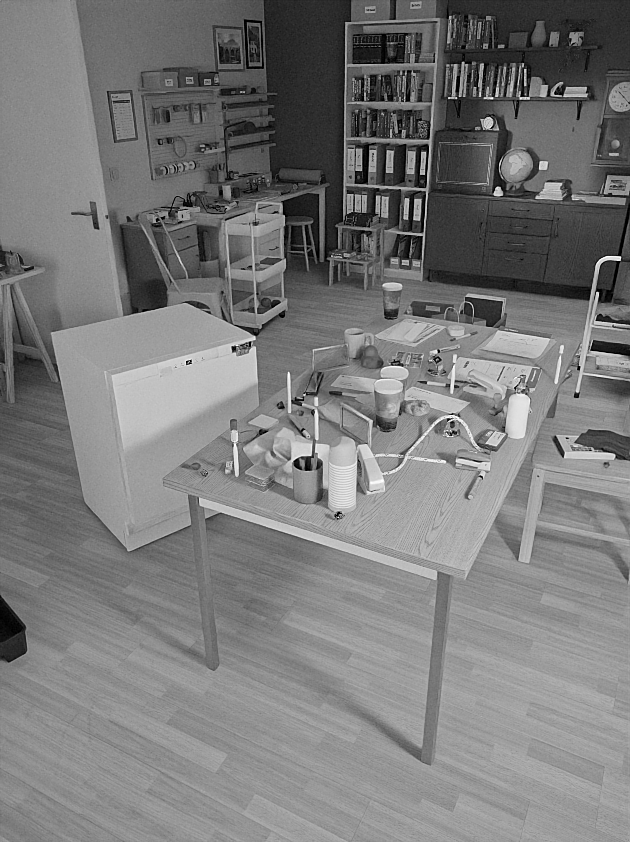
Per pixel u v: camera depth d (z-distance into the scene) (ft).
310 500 5.690
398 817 5.836
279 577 8.568
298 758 6.333
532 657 7.383
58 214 12.924
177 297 14.401
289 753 6.380
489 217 18.513
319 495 5.718
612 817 5.833
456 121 19.071
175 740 6.516
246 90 19.842
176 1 17.059
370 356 8.255
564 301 18.457
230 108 19.362
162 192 18.002
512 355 8.564
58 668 7.313
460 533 5.343
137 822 5.823
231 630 7.771
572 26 16.274
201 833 5.733
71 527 9.552
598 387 13.526
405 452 6.473
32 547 9.164
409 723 6.657
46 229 13.232
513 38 17.091
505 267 18.867
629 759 6.310
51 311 14.142
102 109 15.670
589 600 8.160
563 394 13.256
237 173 20.072
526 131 18.361
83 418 8.797
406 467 6.230
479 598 8.201
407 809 5.897
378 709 6.802
